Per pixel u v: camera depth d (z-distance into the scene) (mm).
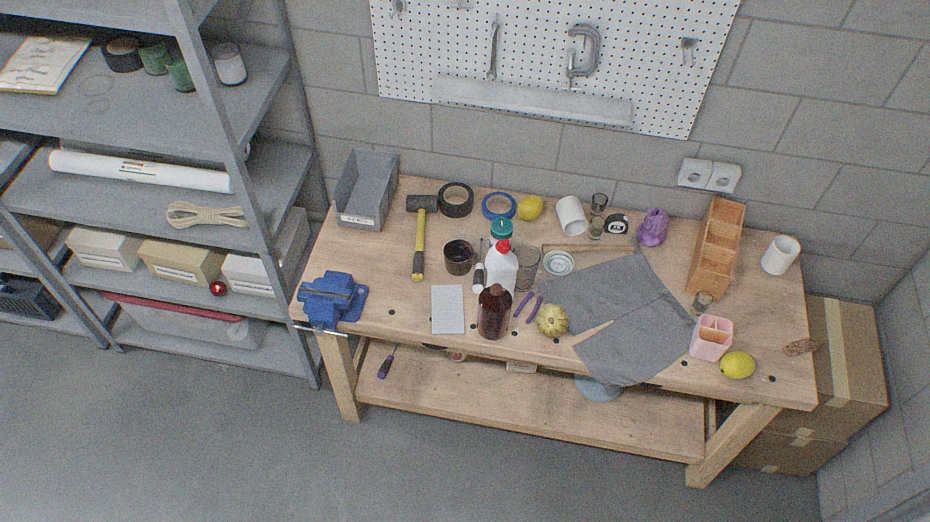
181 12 1322
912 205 1934
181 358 2804
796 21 1559
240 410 2671
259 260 2257
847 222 2037
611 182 2093
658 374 1818
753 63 1668
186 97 1775
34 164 2144
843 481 2344
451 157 2140
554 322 1828
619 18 1614
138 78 1818
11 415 2639
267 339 2728
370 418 2662
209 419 2646
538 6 1630
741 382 1808
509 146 2054
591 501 2484
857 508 2206
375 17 1744
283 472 2527
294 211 2388
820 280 2274
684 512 2466
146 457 2550
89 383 2728
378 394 2457
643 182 2067
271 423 2642
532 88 1826
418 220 2085
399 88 1920
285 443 2594
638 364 1830
